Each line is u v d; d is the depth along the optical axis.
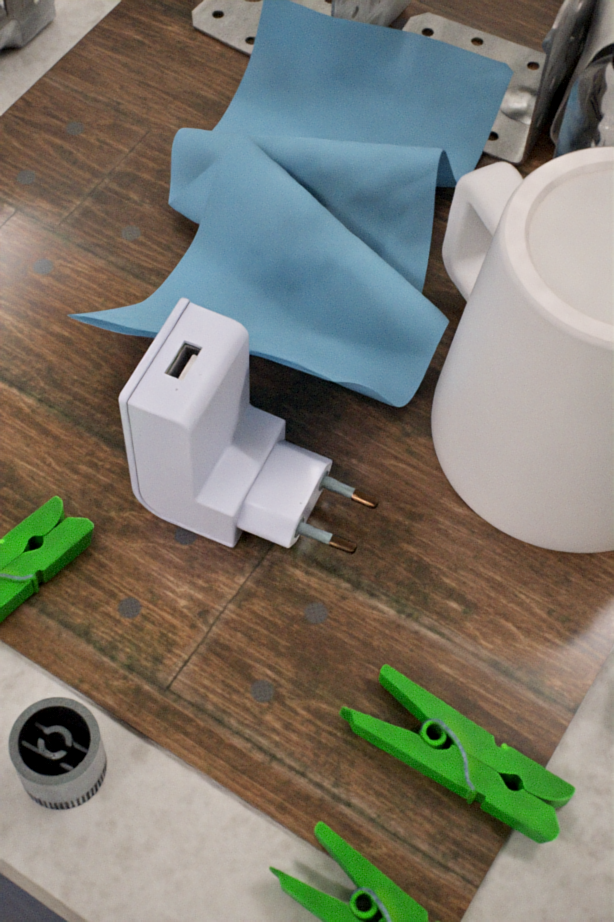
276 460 0.427
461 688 0.407
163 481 0.414
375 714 0.402
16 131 0.525
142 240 0.497
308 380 0.465
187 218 0.503
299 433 0.454
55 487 0.442
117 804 0.389
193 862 0.381
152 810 0.389
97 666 0.409
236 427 0.429
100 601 0.420
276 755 0.395
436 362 0.470
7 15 0.530
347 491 0.428
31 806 0.389
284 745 0.397
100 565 0.427
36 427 0.454
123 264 0.491
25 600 0.420
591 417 0.378
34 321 0.477
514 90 0.536
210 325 0.400
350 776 0.392
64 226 0.500
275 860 0.382
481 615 0.419
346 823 0.385
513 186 0.433
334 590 0.423
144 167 0.516
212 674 0.408
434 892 0.375
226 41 0.549
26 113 0.530
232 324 0.400
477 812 0.387
